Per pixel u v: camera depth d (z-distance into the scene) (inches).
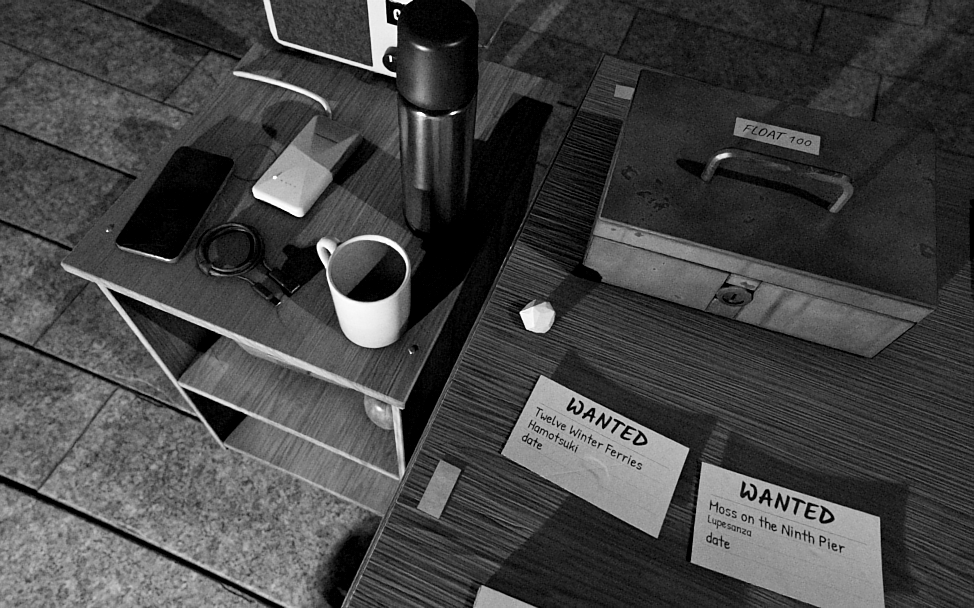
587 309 24.26
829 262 21.36
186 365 40.85
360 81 36.21
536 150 39.44
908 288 20.99
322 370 27.87
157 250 30.00
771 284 22.07
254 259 29.95
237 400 39.99
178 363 39.95
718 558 20.14
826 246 21.66
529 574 19.77
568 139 28.32
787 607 19.68
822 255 21.48
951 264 25.81
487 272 38.62
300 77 36.16
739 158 21.68
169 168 32.29
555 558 20.02
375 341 27.74
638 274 23.67
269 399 40.08
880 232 22.01
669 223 21.90
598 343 23.59
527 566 19.88
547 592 19.56
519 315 24.03
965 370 23.66
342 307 25.97
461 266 30.64
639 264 23.21
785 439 22.14
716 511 20.82
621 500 20.86
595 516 20.66
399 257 26.91
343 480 48.35
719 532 20.52
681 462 21.49
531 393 22.55
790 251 21.52
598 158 27.86
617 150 23.61
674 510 20.86
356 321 26.40
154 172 32.59
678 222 21.93
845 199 21.78
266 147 33.67
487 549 20.06
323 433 39.17
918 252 21.67
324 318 29.03
